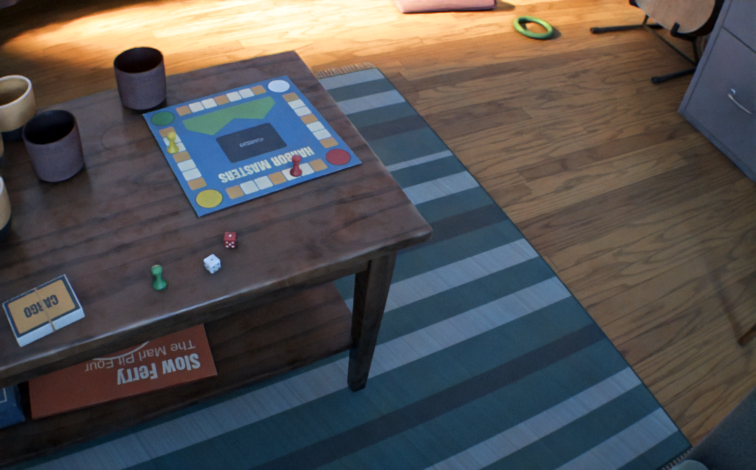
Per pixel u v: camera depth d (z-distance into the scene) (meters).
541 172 1.761
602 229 1.638
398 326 1.370
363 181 0.969
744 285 1.560
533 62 2.149
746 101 1.797
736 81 1.807
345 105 1.860
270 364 1.094
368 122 1.817
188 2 2.211
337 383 1.266
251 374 1.078
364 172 0.983
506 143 1.829
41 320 0.732
